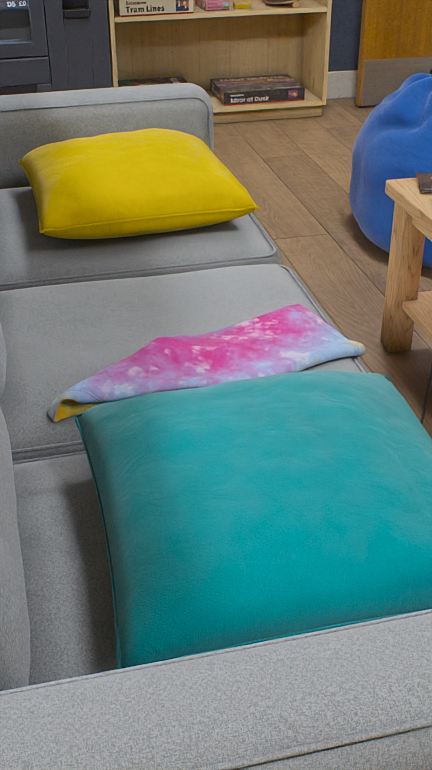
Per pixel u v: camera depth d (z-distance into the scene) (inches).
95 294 62.74
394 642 27.68
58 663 35.28
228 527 34.46
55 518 42.62
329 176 132.21
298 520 34.85
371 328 93.37
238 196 68.82
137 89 82.72
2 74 122.39
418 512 35.63
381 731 25.58
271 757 24.95
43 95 81.24
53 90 125.08
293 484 36.26
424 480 37.24
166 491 36.56
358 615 33.88
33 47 121.58
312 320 59.40
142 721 25.31
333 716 25.63
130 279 65.30
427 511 35.76
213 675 26.67
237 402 41.46
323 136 148.21
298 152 141.31
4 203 76.34
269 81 157.81
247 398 41.81
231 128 152.17
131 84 154.30
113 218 66.98
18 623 31.48
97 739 24.83
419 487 36.84
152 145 72.40
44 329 58.93
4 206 75.72
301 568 33.63
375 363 87.49
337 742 25.32
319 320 59.62
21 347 56.61
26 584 38.64
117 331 58.83
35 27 120.26
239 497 35.60
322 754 25.31
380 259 107.62
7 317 59.70
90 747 24.64
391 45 157.51
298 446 38.18
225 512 34.98
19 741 24.76
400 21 155.65
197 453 38.37
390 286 86.69
